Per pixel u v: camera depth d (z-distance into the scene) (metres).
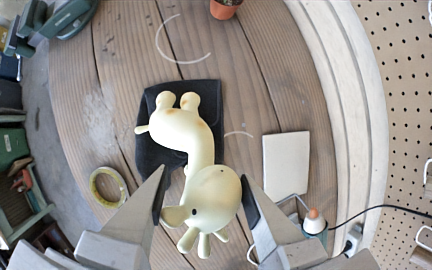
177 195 0.277
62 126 0.207
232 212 0.073
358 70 0.203
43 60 0.691
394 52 0.098
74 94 0.206
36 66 0.668
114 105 0.231
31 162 0.792
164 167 0.080
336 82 0.267
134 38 0.219
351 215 0.329
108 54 0.212
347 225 0.349
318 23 0.226
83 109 0.216
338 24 0.187
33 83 0.694
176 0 0.220
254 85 0.279
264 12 0.259
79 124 0.218
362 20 0.120
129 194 0.258
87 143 0.227
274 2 0.259
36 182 0.758
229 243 0.316
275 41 0.274
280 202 0.312
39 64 0.680
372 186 0.242
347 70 0.227
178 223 0.063
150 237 0.051
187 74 0.252
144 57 0.230
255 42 0.266
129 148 0.248
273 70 0.282
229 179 0.076
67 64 0.189
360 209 0.294
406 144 0.128
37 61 0.659
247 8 0.251
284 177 0.309
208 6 0.236
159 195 0.062
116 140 0.242
